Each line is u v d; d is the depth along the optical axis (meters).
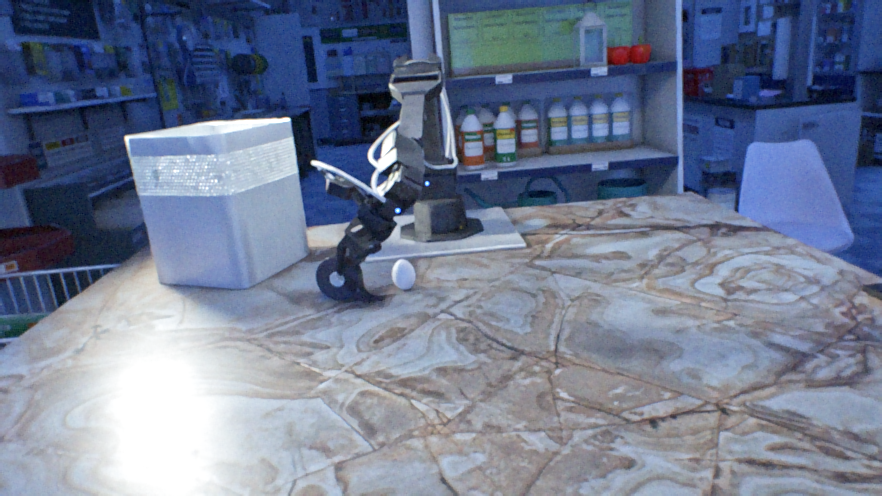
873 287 0.974
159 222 1.247
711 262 1.172
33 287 3.183
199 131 1.413
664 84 2.420
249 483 0.645
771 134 4.248
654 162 2.348
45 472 0.691
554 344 0.895
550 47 2.480
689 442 0.654
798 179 2.919
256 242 1.242
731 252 1.217
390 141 1.051
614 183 2.584
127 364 0.941
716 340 0.869
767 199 2.961
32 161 2.607
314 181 7.516
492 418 0.725
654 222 1.461
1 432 0.780
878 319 0.893
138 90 4.483
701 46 8.784
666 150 2.459
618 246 1.308
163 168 1.198
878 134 5.940
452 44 2.450
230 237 1.194
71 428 0.776
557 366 0.833
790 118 4.224
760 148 2.935
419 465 0.652
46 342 1.047
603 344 0.884
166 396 0.836
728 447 0.641
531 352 0.877
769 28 7.929
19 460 0.717
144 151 1.203
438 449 0.676
